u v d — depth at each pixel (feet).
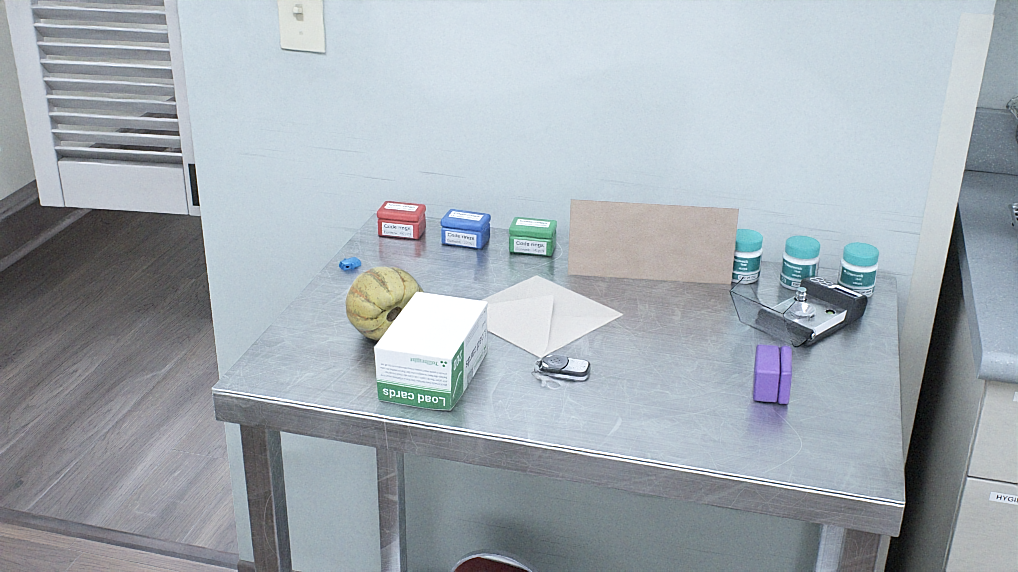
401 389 4.354
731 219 5.158
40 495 8.450
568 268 5.343
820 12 5.048
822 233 5.473
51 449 8.946
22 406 9.459
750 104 5.298
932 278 5.425
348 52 5.696
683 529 6.403
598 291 5.215
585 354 4.732
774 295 5.205
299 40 5.715
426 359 4.267
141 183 6.583
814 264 5.191
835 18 5.043
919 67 5.040
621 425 4.289
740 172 5.448
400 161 5.879
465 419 4.310
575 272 5.348
